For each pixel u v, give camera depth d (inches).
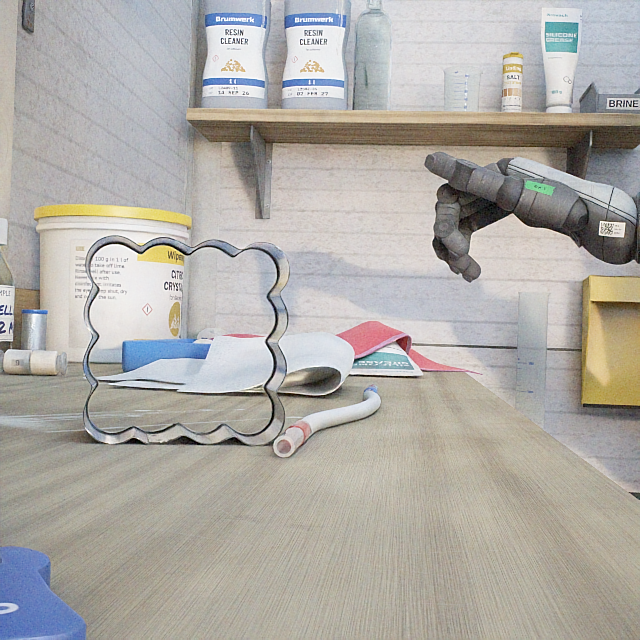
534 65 57.86
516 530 6.77
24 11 32.85
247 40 54.99
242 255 59.35
